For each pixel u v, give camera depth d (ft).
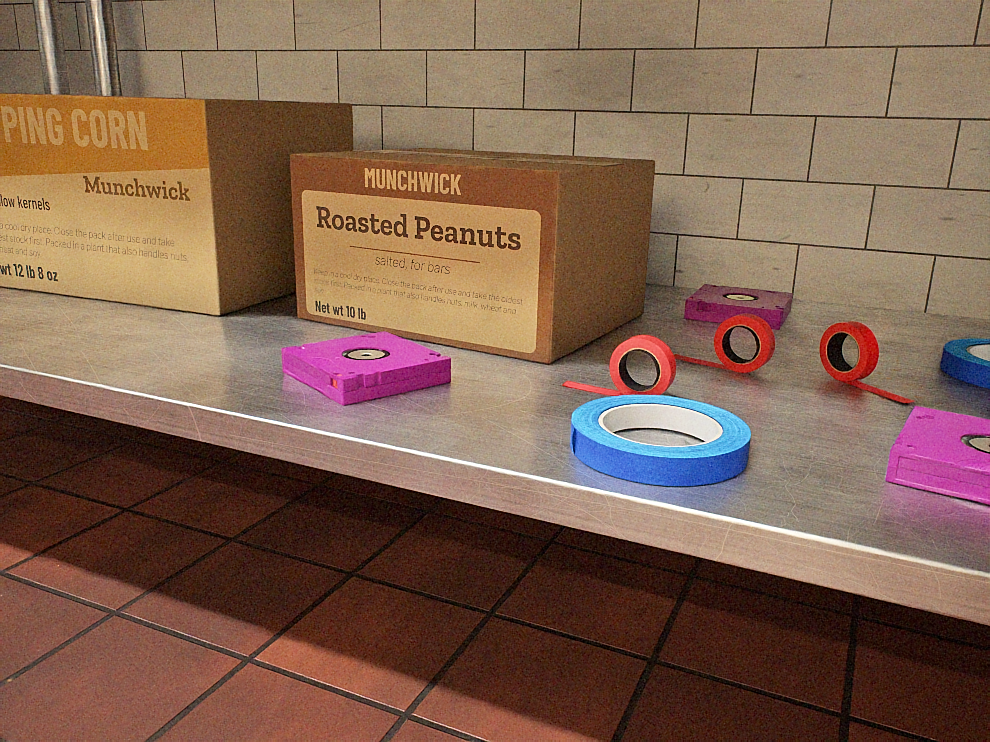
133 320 2.867
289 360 2.310
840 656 2.526
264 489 3.515
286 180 3.188
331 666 2.421
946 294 3.353
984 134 3.164
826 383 2.379
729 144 3.549
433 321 2.650
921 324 3.086
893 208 3.353
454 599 2.763
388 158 2.672
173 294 2.993
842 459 1.855
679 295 3.476
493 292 2.513
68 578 2.834
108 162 2.943
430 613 2.684
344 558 2.996
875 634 2.638
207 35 4.521
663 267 3.802
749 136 3.508
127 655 2.450
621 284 2.876
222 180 2.860
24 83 5.178
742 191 3.576
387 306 2.727
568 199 2.399
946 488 1.686
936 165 3.254
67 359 2.423
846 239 3.454
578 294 2.573
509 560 3.010
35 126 3.023
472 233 2.500
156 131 2.832
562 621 2.660
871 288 3.462
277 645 2.509
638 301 3.053
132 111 2.847
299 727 2.183
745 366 2.434
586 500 1.690
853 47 3.269
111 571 2.881
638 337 2.164
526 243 2.418
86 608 2.670
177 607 2.685
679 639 2.585
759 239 3.597
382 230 2.662
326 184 2.729
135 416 2.187
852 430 2.027
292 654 2.470
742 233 3.620
